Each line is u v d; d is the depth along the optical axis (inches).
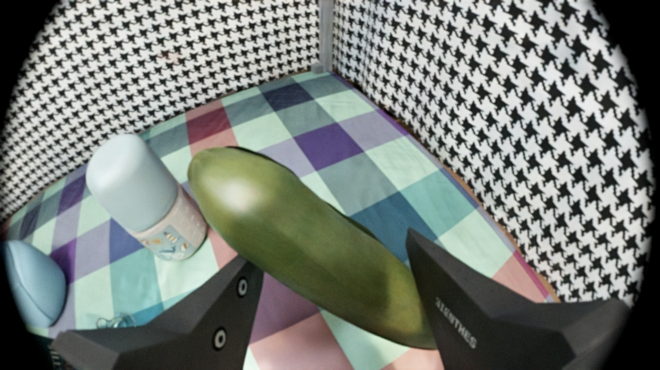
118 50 9.15
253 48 14.02
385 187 10.79
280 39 14.60
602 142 4.24
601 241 4.93
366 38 12.97
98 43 8.02
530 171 7.16
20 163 8.20
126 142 5.26
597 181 4.70
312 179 11.04
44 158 9.48
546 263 7.40
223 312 2.54
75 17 6.08
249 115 14.04
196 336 1.99
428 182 10.99
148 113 13.14
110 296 7.24
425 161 11.81
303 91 15.62
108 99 10.75
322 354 6.77
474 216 9.85
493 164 8.94
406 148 12.34
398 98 13.13
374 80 13.86
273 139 12.66
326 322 7.42
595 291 5.24
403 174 11.26
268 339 7.02
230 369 2.48
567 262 6.52
